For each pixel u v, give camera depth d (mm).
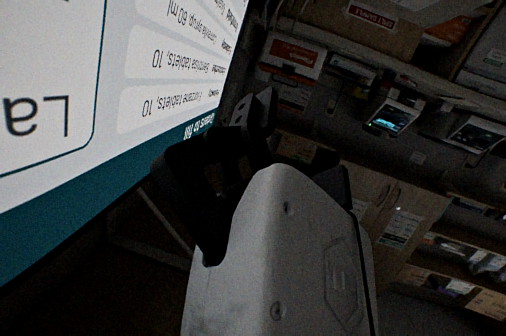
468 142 1172
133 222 414
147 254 350
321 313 75
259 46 1364
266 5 529
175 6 140
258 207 84
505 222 1422
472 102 899
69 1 72
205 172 700
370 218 1464
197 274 88
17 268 86
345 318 86
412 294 2081
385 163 1660
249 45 1056
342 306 88
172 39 154
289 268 74
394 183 1366
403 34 852
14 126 68
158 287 313
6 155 69
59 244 106
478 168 1600
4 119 65
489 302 1732
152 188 507
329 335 74
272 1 580
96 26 86
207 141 95
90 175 116
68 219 107
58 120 84
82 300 261
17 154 72
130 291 293
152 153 191
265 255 72
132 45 114
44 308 241
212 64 276
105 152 123
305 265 80
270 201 83
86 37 84
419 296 2083
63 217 103
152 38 129
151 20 121
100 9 85
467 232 1795
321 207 102
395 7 740
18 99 67
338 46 871
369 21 848
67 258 269
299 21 877
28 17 63
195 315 77
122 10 97
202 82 262
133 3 102
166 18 136
